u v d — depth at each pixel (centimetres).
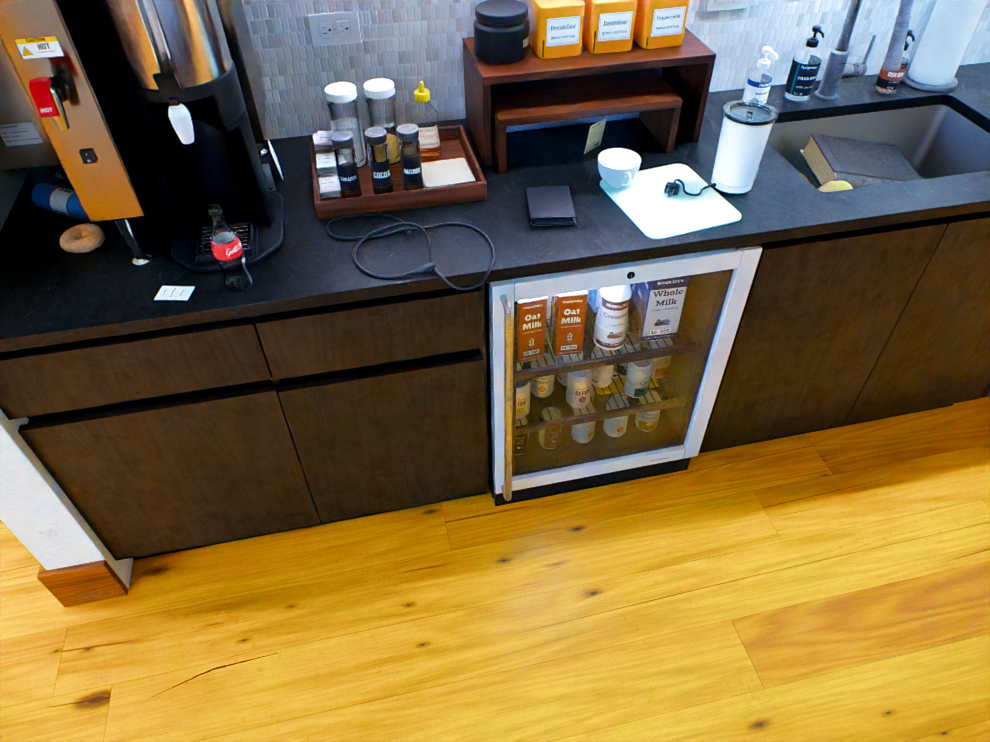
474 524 200.3
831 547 194.2
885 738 159.7
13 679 170.5
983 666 170.9
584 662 172.4
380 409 163.7
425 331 150.0
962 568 189.4
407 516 202.3
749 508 203.3
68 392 140.6
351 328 145.0
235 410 153.9
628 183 155.1
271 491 175.7
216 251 128.8
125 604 184.0
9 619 181.3
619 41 161.0
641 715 163.6
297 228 150.9
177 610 182.7
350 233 149.4
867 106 192.3
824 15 188.9
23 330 128.3
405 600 184.1
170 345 138.1
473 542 196.2
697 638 176.4
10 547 196.2
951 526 198.6
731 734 160.5
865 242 160.2
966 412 228.6
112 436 151.4
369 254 144.0
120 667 172.4
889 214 153.1
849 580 187.2
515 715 163.8
